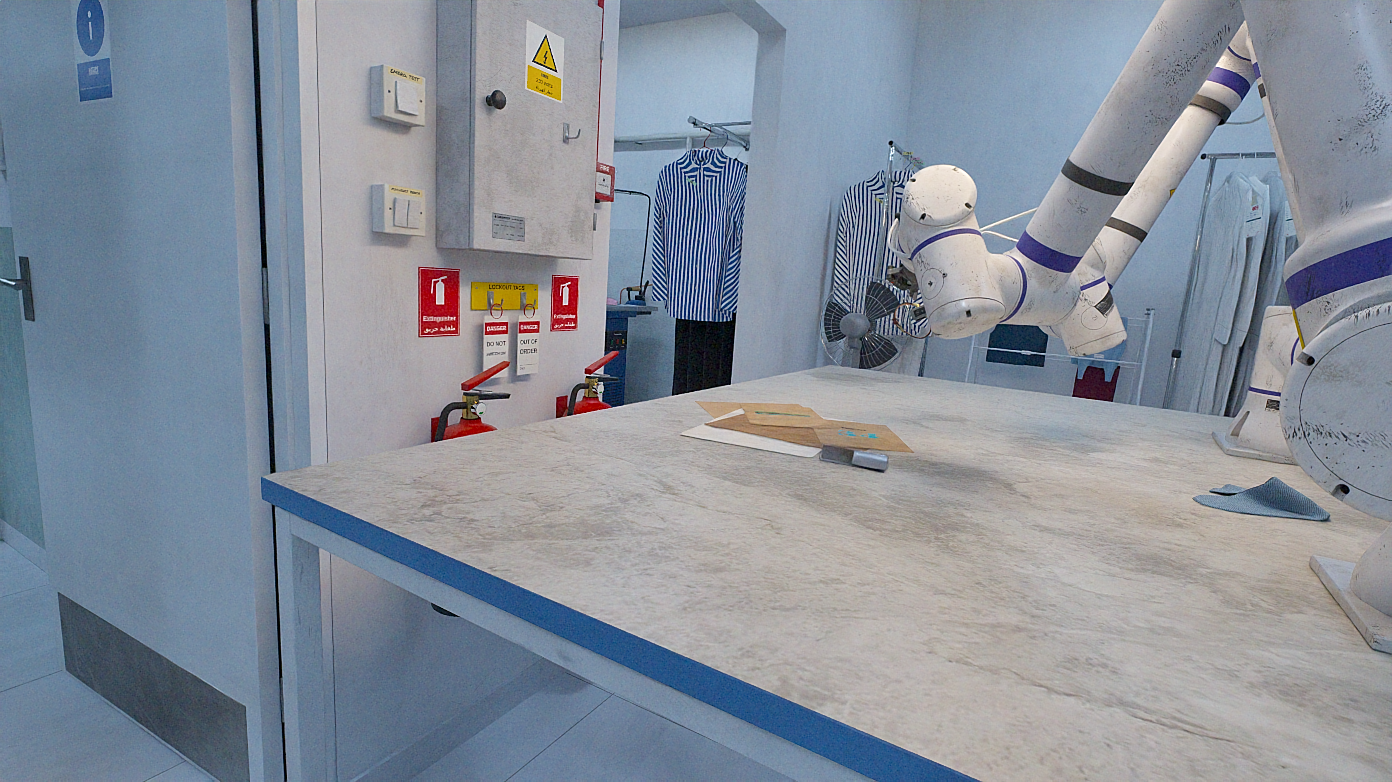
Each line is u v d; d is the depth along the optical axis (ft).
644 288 16.827
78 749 4.842
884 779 1.328
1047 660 1.657
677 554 2.144
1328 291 1.621
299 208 3.620
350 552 2.373
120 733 5.031
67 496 5.182
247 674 4.224
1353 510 3.192
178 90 3.802
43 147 4.669
